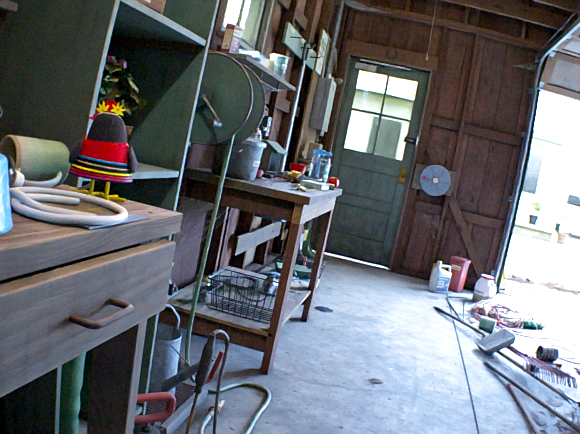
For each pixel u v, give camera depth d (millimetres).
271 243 5053
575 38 3982
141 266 805
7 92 1105
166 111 1574
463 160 5362
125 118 1607
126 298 777
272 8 3189
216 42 2514
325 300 3961
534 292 5930
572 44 4211
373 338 3293
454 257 5138
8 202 586
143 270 815
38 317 565
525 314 4703
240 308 2689
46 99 1080
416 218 5519
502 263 5260
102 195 950
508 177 5269
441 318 4058
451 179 5300
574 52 4413
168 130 1577
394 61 5355
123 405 982
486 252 5377
